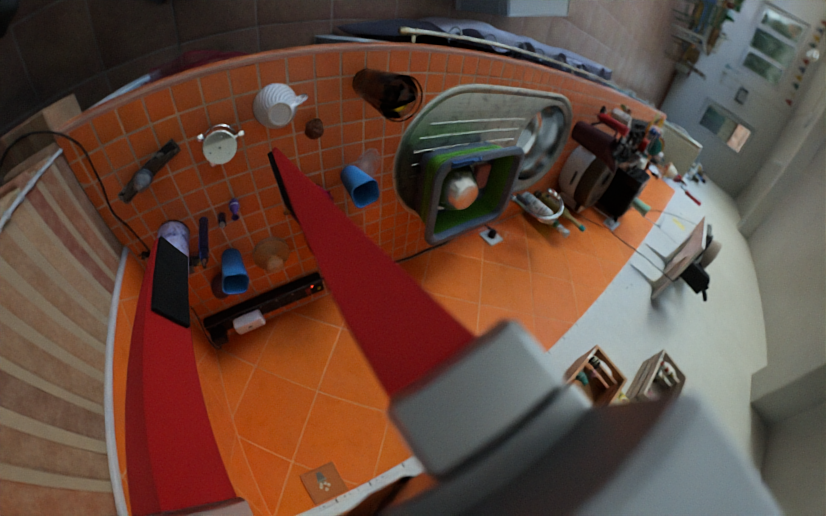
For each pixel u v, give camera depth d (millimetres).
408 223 888
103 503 95
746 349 870
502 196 897
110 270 296
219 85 316
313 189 56
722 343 899
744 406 632
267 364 695
